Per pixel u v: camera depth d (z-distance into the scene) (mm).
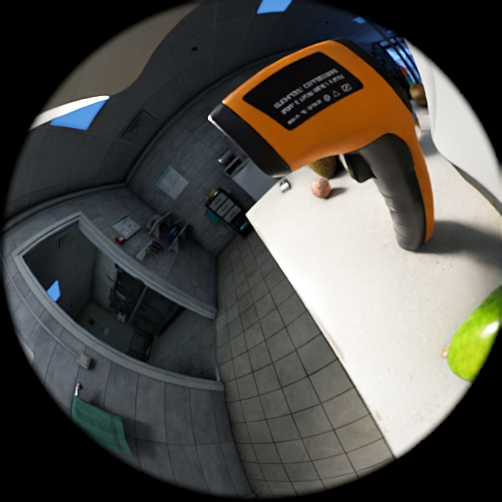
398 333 56
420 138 71
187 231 2653
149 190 2125
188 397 607
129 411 219
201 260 2433
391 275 84
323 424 309
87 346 330
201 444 268
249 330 1176
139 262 1285
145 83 571
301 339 816
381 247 103
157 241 1805
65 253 976
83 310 2067
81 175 758
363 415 230
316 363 636
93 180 1059
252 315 1274
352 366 66
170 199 2314
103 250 995
